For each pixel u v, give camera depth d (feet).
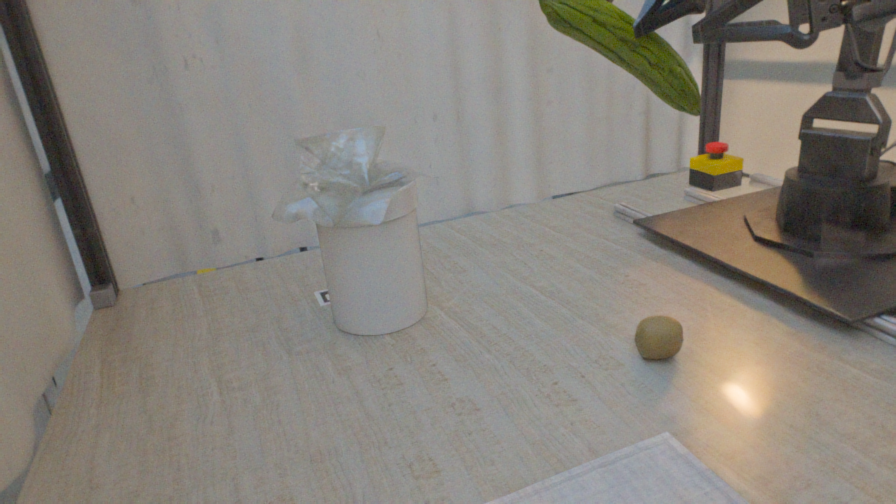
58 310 2.566
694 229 3.031
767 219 2.989
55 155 2.809
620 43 1.513
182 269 3.326
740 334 2.275
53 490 1.819
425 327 2.533
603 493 1.616
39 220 2.753
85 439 2.034
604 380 2.083
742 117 6.553
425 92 3.490
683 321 2.396
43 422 4.779
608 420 1.890
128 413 2.150
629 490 1.618
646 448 1.758
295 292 2.965
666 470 1.672
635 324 2.407
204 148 3.139
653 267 2.873
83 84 2.872
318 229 2.440
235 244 3.359
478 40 3.467
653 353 2.115
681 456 1.716
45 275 2.512
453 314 2.616
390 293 2.453
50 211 2.918
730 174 3.797
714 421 1.843
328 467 1.805
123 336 2.696
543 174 3.920
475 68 3.523
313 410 2.071
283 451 1.889
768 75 6.121
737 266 2.606
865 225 2.632
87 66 2.862
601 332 2.374
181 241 3.275
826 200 2.643
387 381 2.192
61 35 2.780
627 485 1.634
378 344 2.438
